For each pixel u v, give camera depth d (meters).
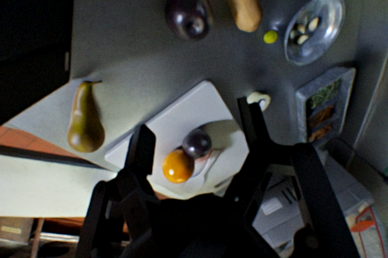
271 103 0.482
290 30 0.318
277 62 0.396
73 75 0.280
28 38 0.174
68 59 0.255
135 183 0.114
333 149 0.861
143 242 0.084
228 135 0.487
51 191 0.642
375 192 0.789
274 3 0.308
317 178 0.080
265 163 0.092
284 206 0.813
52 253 1.867
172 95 0.364
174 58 0.315
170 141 0.429
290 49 0.374
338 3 0.316
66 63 0.254
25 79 0.190
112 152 0.393
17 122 0.298
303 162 0.085
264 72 0.403
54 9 0.194
